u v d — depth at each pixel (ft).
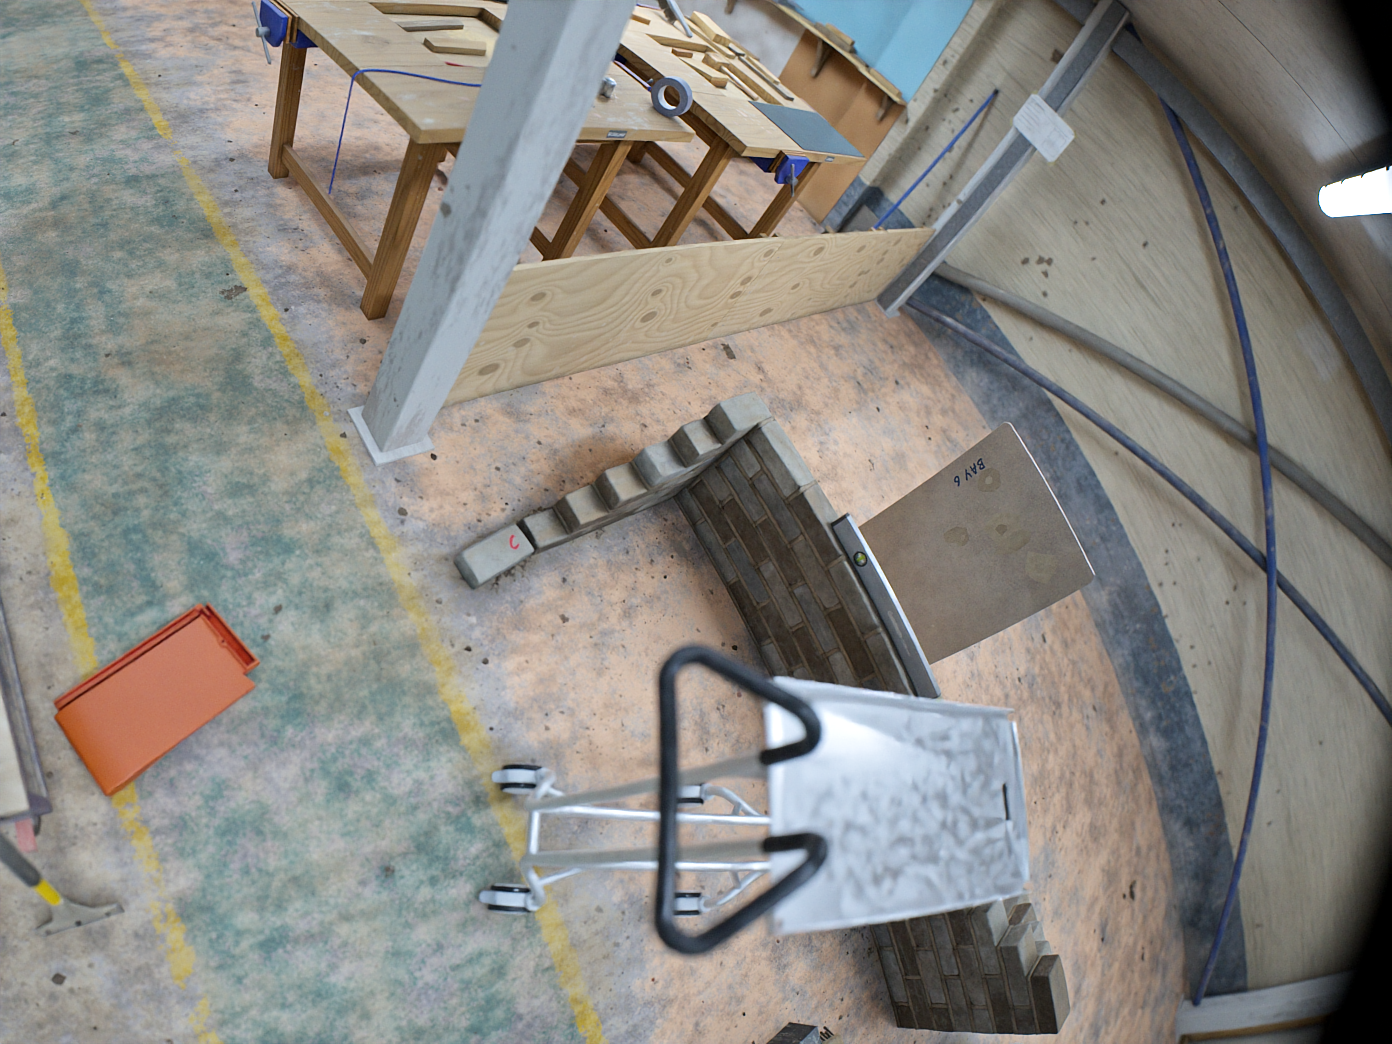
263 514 6.032
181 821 4.744
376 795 4.864
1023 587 3.843
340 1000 4.094
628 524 6.109
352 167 8.776
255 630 5.505
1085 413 5.140
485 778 4.923
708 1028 3.740
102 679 5.176
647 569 5.867
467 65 5.566
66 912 3.880
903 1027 3.282
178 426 6.465
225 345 6.990
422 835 4.708
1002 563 4.085
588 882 4.473
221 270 7.561
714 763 2.393
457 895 4.472
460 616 5.605
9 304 7.215
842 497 6.417
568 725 5.129
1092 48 2.958
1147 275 3.651
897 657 3.877
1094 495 5.375
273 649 5.430
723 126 5.486
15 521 5.915
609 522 5.978
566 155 3.488
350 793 4.872
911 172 7.586
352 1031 3.974
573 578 5.805
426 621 5.578
